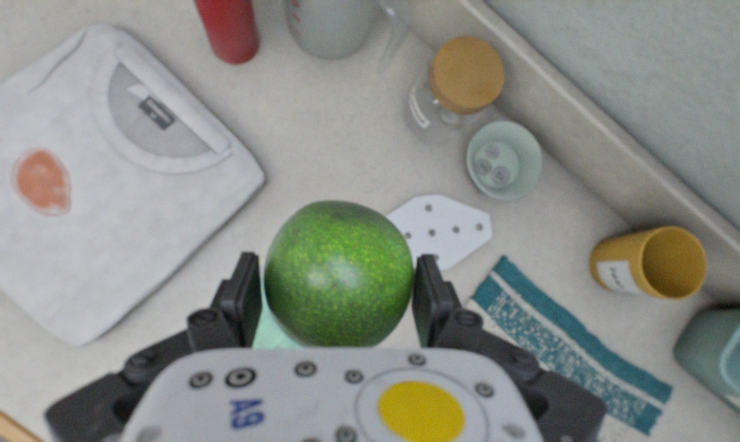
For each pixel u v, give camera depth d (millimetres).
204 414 100
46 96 443
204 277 481
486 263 531
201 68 499
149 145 453
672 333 561
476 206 535
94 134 448
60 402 122
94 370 458
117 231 443
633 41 379
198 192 458
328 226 168
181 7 501
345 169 514
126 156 447
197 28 502
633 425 538
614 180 510
